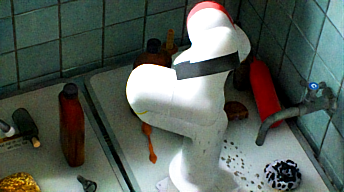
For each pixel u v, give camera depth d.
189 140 1.709
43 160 1.897
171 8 2.058
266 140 1.978
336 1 1.715
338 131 1.851
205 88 1.448
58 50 1.999
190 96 1.453
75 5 1.917
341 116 1.818
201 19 1.573
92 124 1.972
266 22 2.042
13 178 1.812
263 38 2.080
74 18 1.946
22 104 1.999
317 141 1.951
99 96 2.032
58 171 1.880
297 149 1.966
